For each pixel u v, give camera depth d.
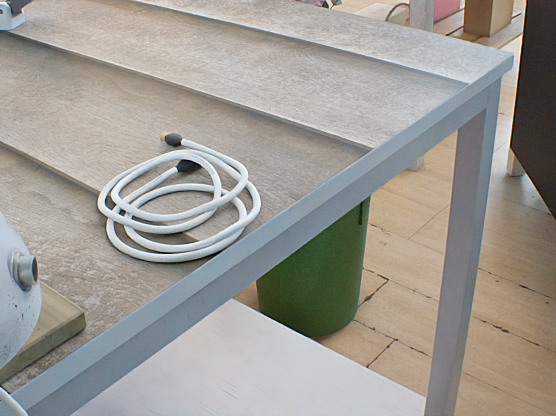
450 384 1.231
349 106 0.831
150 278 0.577
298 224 0.699
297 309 1.791
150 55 0.988
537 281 1.986
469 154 1.020
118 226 0.641
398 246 2.151
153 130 0.795
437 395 1.259
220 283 0.634
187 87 0.890
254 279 0.671
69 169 0.730
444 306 1.166
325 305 1.785
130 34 1.066
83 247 0.615
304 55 0.968
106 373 0.556
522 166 2.329
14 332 0.478
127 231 0.625
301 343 1.480
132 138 0.781
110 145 0.770
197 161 0.699
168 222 0.644
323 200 0.701
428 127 0.826
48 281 0.577
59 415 0.530
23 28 1.122
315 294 1.760
